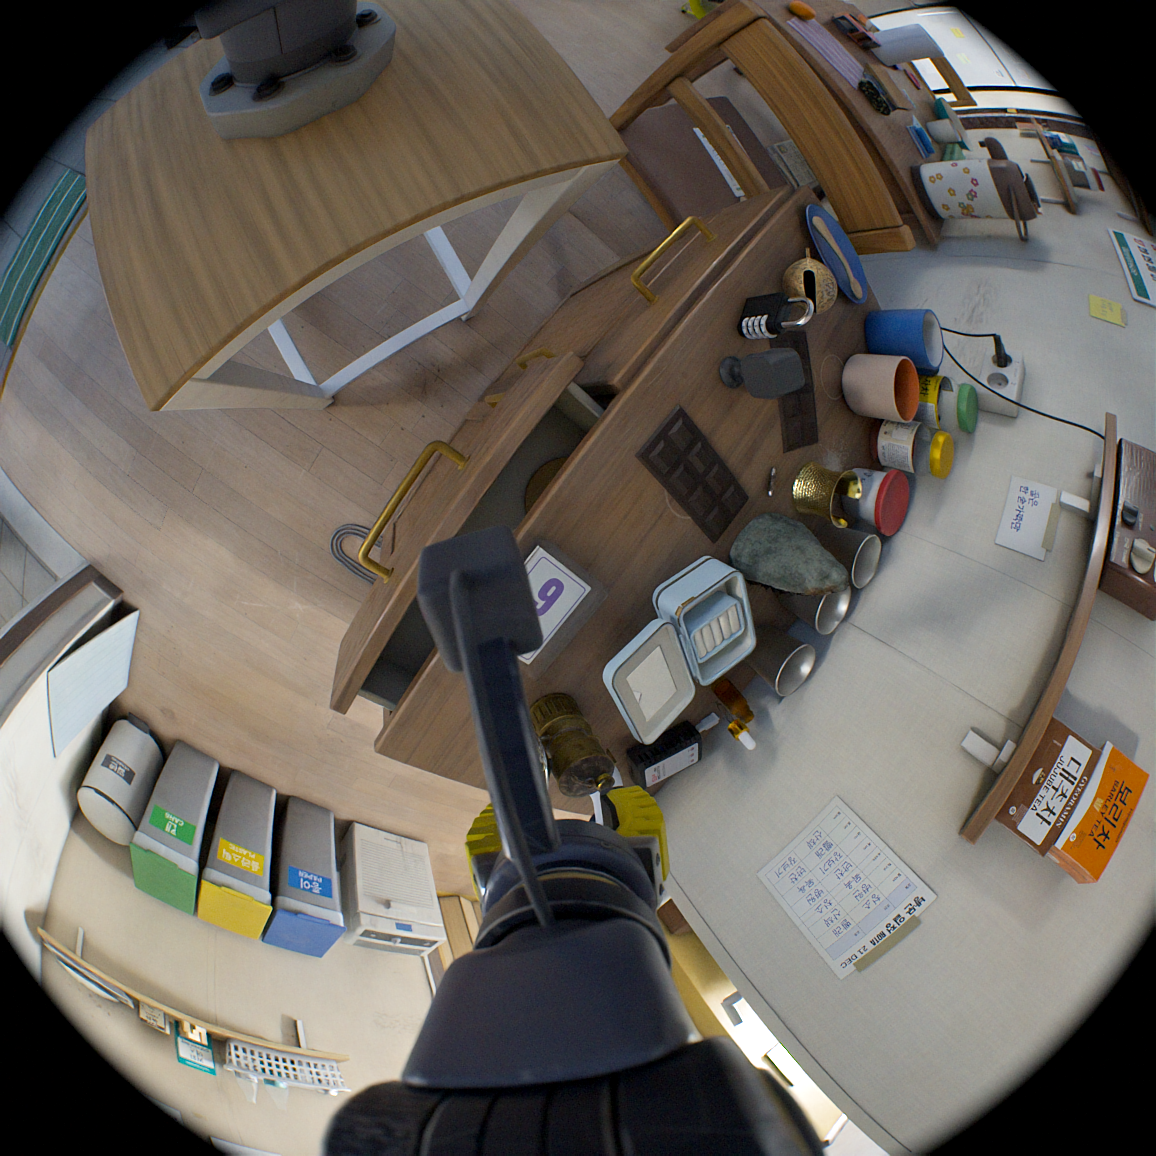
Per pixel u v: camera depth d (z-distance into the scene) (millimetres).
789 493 450
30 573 523
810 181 1012
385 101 162
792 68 197
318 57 87
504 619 91
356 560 1045
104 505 661
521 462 450
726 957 342
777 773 450
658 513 392
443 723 382
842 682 447
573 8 512
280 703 1072
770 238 332
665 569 417
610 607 407
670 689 410
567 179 281
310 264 207
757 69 230
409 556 361
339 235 207
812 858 354
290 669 1057
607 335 441
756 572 410
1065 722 199
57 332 369
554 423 449
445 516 333
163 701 891
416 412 982
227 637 948
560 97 207
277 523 927
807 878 344
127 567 746
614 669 350
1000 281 397
